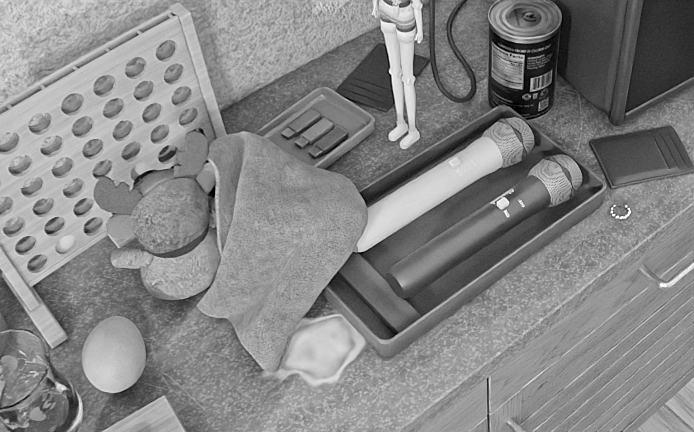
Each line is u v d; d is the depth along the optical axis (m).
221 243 0.812
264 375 0.797
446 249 0.841
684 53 1.002
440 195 0.894
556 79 1.062
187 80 0.787
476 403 0.929
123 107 0.749
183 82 0.784
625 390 1.350
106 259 0.850
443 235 0.851
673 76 1.022
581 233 0.930
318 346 0.820
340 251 0.815
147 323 0.814
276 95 1.005
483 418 0.972
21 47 0.741
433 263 0.833
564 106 1.037
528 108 0.998
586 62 0.984
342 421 0.780
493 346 0.841
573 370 1.107
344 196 0.837
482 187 0.947
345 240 0.819
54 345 0.782
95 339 0.733
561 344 1.004
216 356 0.802
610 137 1.009
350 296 0.852
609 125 1.026
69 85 0.685
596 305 1.006
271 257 0.815
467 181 0.913
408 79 0.902
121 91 0.733
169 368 0.789
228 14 0.911
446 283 0.872
